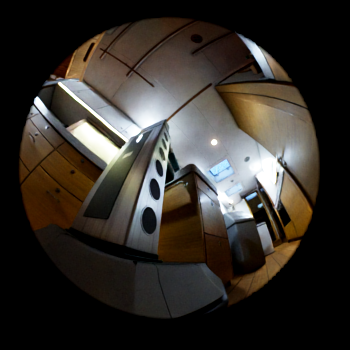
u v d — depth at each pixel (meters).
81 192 0.582
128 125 1.492
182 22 0.483
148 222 0.198
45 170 0.390
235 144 1.830
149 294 0.051
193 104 1.449
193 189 0.648
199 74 1.118
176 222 0.571
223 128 1.656
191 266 0.122
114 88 1.270
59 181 0.466
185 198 0.650
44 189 0.343
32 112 0.294
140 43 0.776
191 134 1.796
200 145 1.925
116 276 0.061
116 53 0.846
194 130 1.742
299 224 0.450
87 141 0.988
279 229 1.314
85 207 0.237
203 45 0.753
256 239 0.716
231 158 2.055
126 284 0.055
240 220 0.940
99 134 1.189
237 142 1.796
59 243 0.061
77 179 0.598
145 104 1.485
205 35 0.625
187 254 0.381
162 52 0.908
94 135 1.111
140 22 0.460
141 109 1.540
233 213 1.147
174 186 0.742
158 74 1.159
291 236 0.650
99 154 1.060
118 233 0.139
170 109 1.531
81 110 1.016
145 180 0.239
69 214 0.432
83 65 0.316
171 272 0.095
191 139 1.860
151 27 0.563
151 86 1.289
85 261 0.061
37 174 0.322
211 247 0.398
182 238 0.466
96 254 0.078
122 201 0.199
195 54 0.899
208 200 0.691
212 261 0.337
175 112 1.554
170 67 1.079
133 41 0.733
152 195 0.251
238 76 0.752
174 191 0.782
